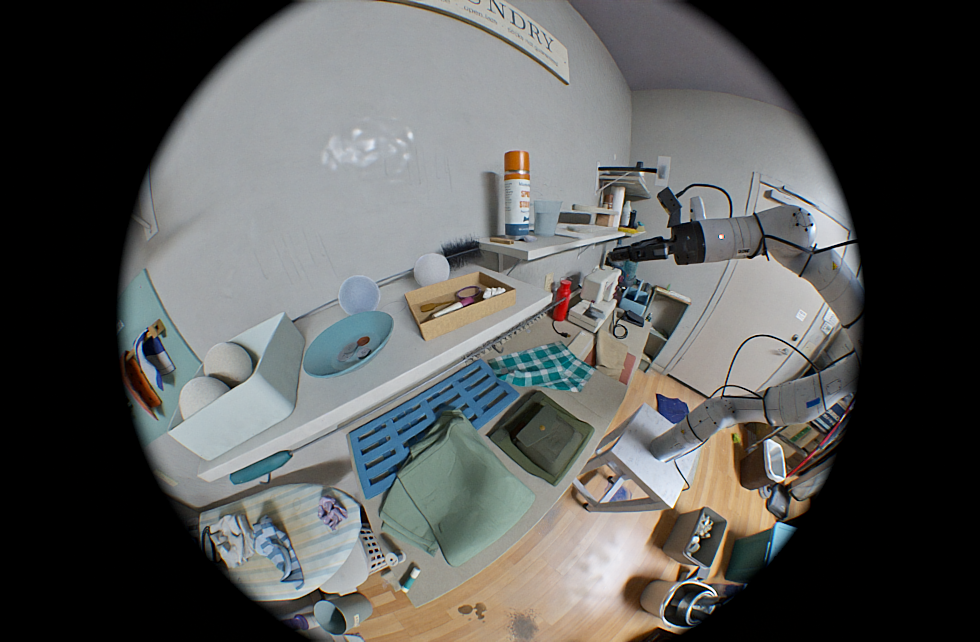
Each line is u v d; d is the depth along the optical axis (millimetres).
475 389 581
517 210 385
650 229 1153
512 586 364
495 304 246
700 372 1111
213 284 117
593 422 457
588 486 817
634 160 971
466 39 156
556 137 479
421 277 294
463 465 353
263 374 90
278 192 158
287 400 108
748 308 656
